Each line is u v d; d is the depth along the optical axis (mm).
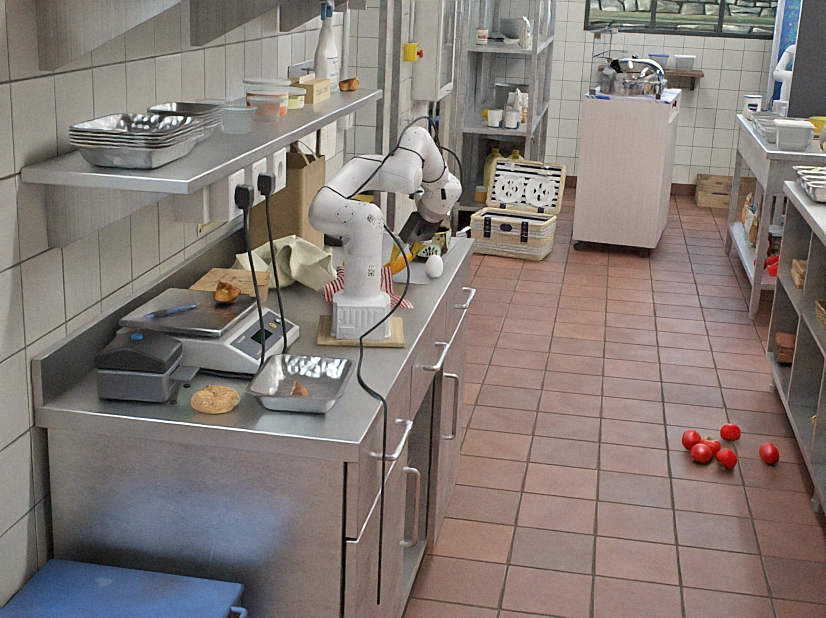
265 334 2330
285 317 2607
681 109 9039
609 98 6895
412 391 2508
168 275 2576
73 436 2050
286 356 2227
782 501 3854
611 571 3353
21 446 2011
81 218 2004
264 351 2176
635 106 6863
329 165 4073
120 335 2138
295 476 1993
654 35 8921
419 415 3048
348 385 2202
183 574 2089
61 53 1927
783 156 5633
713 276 6746
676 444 4289
